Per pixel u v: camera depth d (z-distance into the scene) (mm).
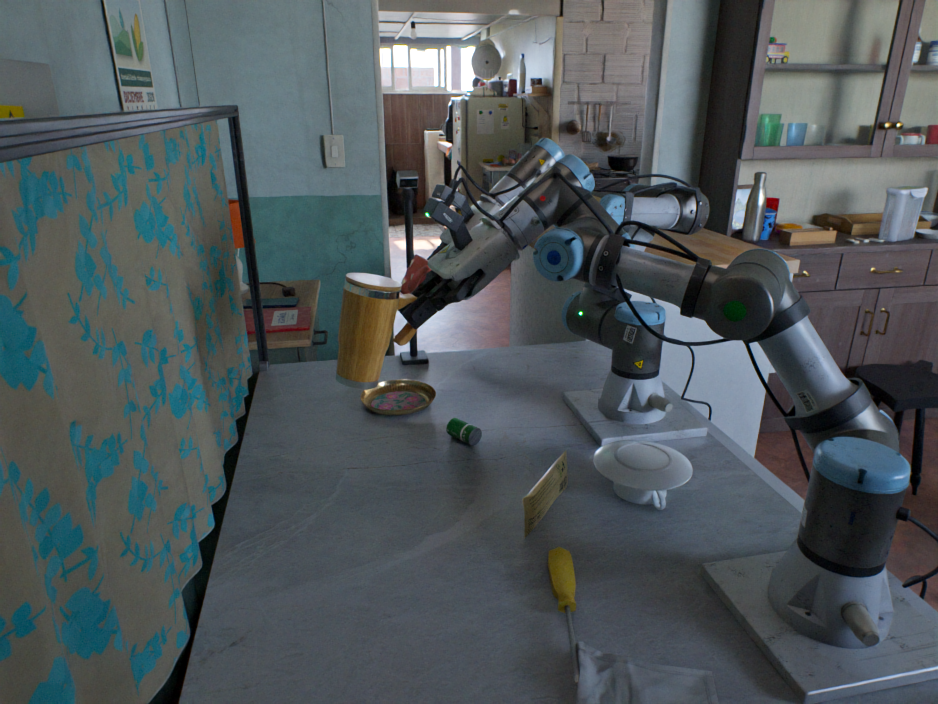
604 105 5305
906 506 2373
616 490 1031
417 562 881
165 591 704
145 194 764
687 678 704
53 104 992
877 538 692
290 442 1188
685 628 772
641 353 1189
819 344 795
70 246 533
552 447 1172
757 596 797
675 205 1173
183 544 829
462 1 4789
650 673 707
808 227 2734
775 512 989
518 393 1386
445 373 1487
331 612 795
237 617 787
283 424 1253
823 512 710
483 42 6955
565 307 1324
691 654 736
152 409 745
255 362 1660
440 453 1152
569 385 1425
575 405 1292
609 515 981
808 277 2496
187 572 842
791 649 720
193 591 1850
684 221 1193
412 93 7757
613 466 1002
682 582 845
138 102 1616
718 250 2028
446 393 1386
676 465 1004
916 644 727
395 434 1217
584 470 1100
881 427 784
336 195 2500
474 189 5989
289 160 2428
